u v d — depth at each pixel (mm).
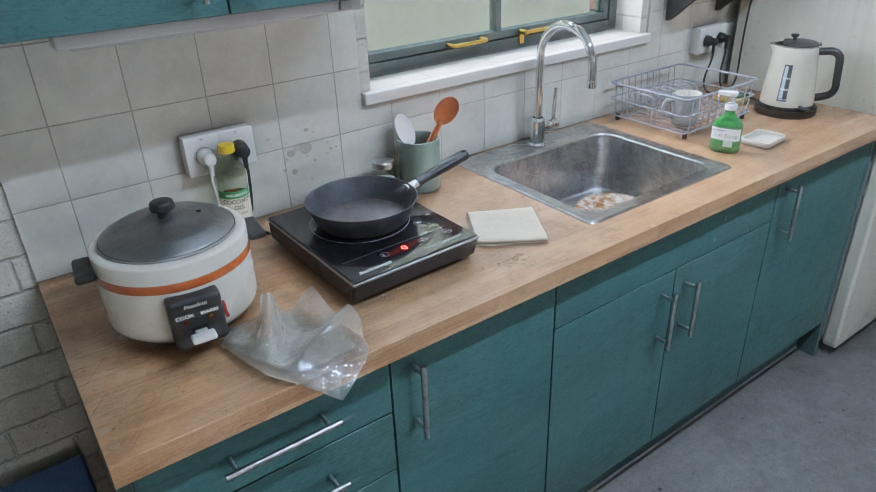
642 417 1854
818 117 2098
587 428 1696
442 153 1841
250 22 1144
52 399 1454
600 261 1398
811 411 2237
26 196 1276
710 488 1968
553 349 1483
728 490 1960
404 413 1267
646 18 2149
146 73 1323
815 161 1827
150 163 1389
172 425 967
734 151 1838
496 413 1442
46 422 1464
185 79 1370
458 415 1367
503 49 1976
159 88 1347
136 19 1013
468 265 1348
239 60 1422
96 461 1568
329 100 1580
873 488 1949
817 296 2304
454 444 1394
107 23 992
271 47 1452
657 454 2092
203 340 1058
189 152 1393
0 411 1398
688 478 2004
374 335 1146
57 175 1294
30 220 1295
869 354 2492
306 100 1545
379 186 1496
